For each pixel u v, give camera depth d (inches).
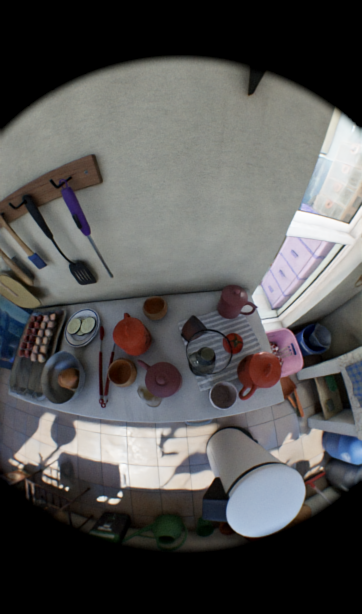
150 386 11.72
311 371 34.53
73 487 21.20
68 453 28.39
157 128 5.93
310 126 4.39
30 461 22.92
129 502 20.94
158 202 10.98
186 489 24.31
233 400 12.34
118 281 19.36
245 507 8.67
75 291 20.06
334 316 38.09
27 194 6.96
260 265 18.55
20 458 22.29
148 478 26.44
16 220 8.80
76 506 16.84
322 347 38.96
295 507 6.83
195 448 32.05
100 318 20.52
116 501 20.66
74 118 4.09
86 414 13.02
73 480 22.82
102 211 10.87
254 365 11.87
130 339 13.89
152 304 20.93
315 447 25.77
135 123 5.43
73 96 2.81
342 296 29.07
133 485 24.72
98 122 4.83
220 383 13.57
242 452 18.88
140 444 32.87
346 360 22.03
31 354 15.70
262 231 13.86
